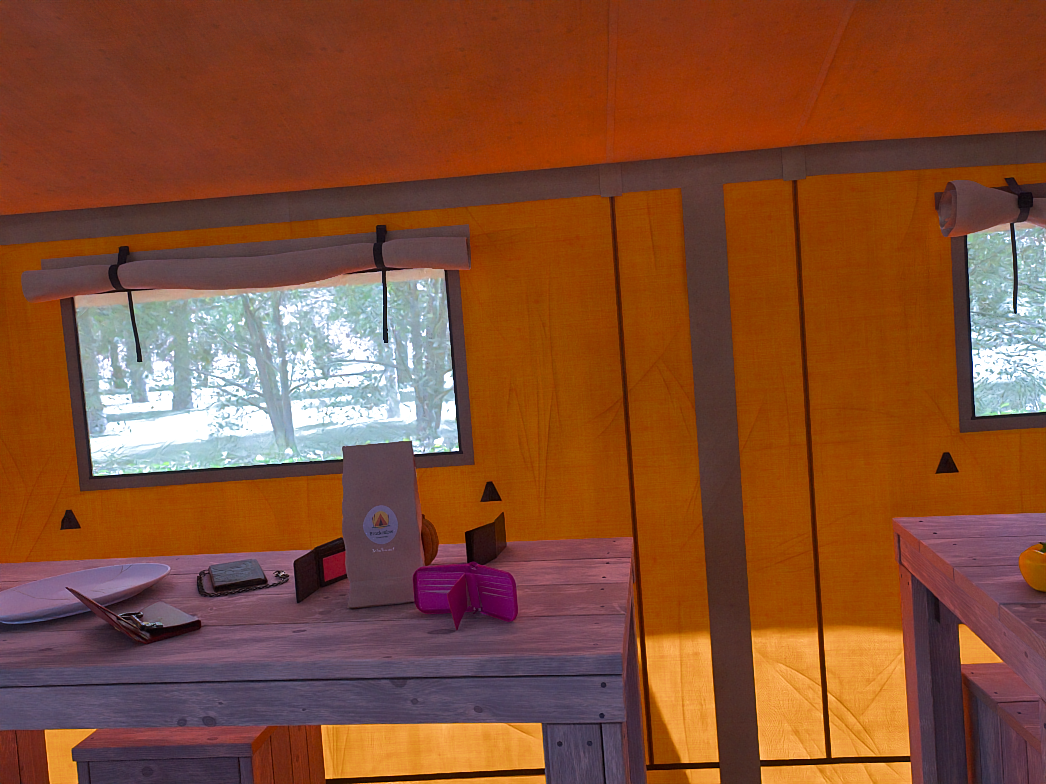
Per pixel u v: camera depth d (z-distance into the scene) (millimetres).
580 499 2464
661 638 2473
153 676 1312
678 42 1916
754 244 2391
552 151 2323
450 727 2530
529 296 2436
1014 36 1928
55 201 2445
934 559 1605
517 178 2417
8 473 2565
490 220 2431
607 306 2426
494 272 2438
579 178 2406
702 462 2432
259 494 2520
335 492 2506
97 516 2556
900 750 2446
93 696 1329
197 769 1823
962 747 1872
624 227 2409
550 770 1235
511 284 2438
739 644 2457
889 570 2416
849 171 2361
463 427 2470
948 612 1828
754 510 2436
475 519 2487
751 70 2027
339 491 2505
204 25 1745
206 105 2001
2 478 2566
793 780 2472
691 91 2094
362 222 2454
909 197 2357
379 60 1887
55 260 2508
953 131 2316
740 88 2094
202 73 1891
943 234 2315
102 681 1326
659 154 2368
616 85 2056
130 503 2547
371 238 2446
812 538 2427
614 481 2454
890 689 2436
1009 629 1284
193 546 2541
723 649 2460
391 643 1321
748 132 2285
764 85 2086
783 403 2412
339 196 2452
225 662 1297
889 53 1991
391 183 2440
